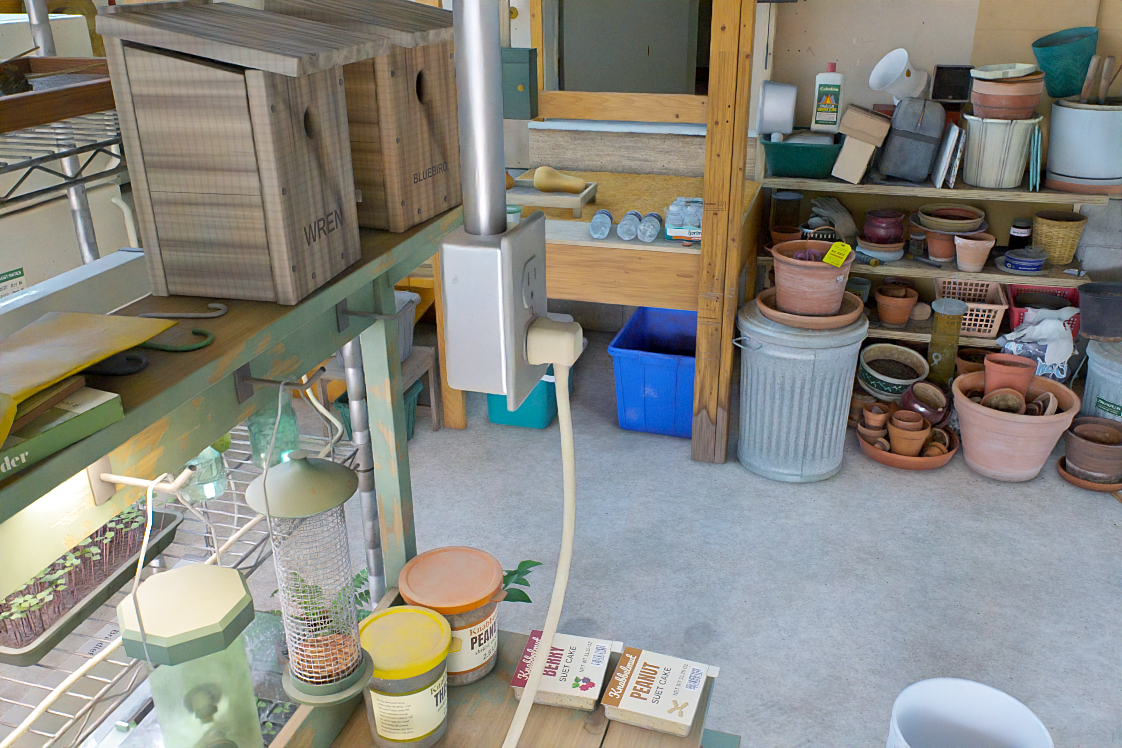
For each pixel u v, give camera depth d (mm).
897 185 3860
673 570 3066
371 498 1455
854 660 2669
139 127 776
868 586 2976
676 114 3262
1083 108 3625
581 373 4495
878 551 3146
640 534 3256
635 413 3908
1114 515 3323
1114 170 3661
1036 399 3585
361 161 998
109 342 664
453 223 1103
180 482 793
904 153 3820
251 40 735
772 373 3412
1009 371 3546
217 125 760
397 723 1247
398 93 970
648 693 1332
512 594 1715
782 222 4487
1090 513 3337
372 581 1515
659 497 3473
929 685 2069
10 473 551
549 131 4593
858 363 4344
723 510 3388
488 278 586
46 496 770
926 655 2684
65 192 2711
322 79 827
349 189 895
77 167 1384
